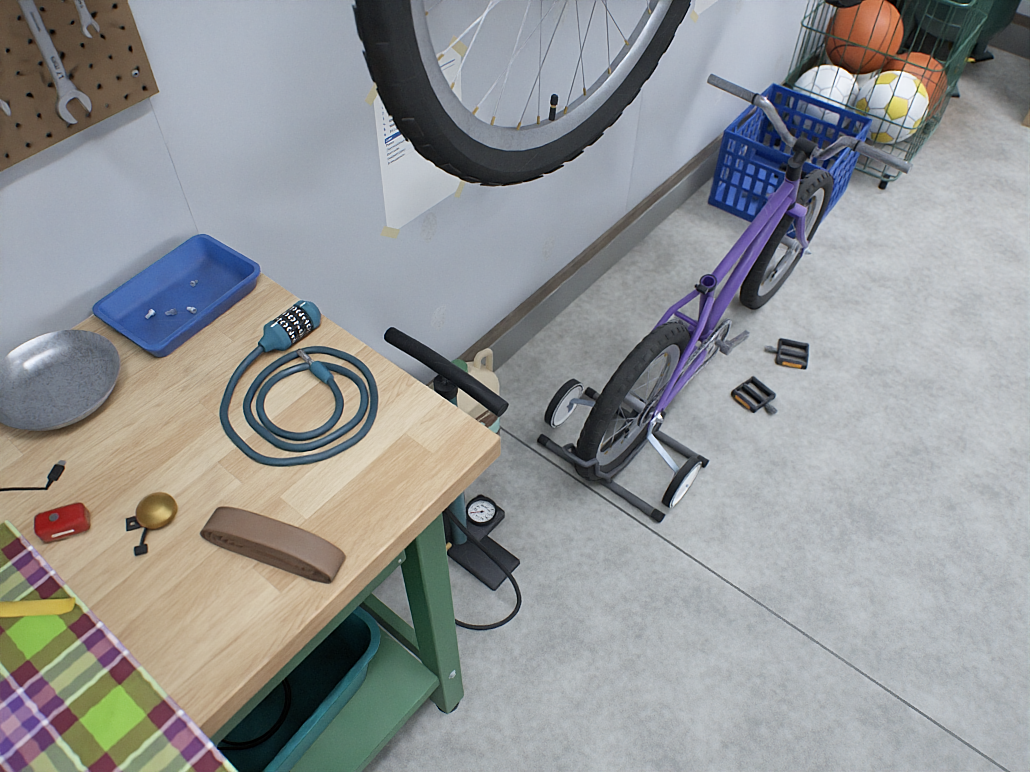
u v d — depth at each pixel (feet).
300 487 3.050
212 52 3.484
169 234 3.790
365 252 4.984
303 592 2.787
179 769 2.414
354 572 2.836
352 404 3.298
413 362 6.074
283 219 4.310
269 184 4.112
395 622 4.931
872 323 7.524
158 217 3.695
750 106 8.173
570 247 7.150
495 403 4.377
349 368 3.417
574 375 7.097
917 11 9.822
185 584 2.800
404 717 4.592
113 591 2.780
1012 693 5.393
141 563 2.847
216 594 2.778
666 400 6.026
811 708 5.328
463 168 3.118
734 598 5.810
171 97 3.437
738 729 5.242
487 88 5.099
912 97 8.135
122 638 2.676
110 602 2.755
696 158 8.272
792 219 6.626
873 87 8.088
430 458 3.138
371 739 4.493
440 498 3.052
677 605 5.774
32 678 2.584
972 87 10.110
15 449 3.143
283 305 3.645
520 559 5.989
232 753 4.428
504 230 6.133
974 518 6.235
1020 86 10.146
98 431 3.202
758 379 7.012
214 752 2.447
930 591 5.853
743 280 6.474
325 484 3.059
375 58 2.563
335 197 4.534
